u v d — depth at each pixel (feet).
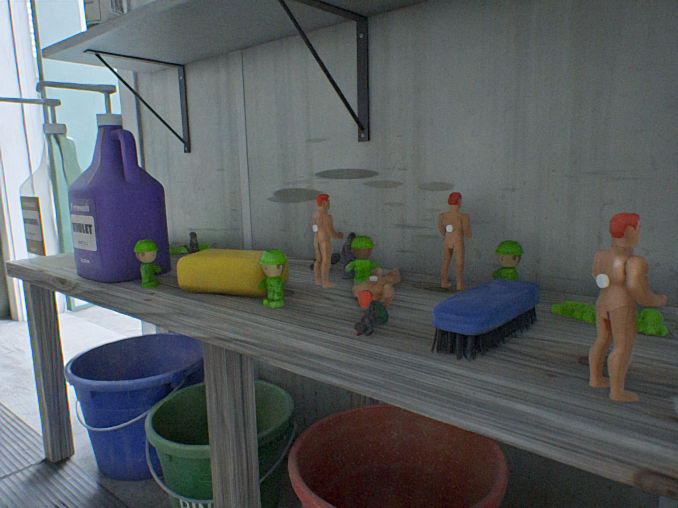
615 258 1.285
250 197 3.843
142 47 3.522
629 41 2.130
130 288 2.753
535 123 2.422
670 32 2.037
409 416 2.894
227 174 3.980
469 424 1.400
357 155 3.133
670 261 2.151
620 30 2.145
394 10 2.819
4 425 4.460
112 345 4.136
